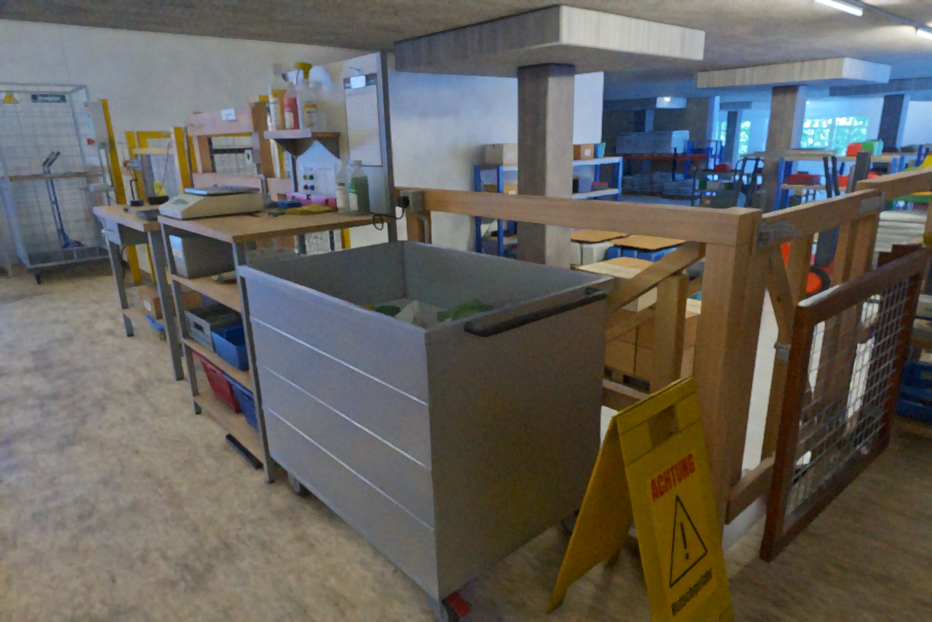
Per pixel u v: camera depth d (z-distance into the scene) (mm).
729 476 1561
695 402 1346
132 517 1896
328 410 1558
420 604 1509
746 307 1410
